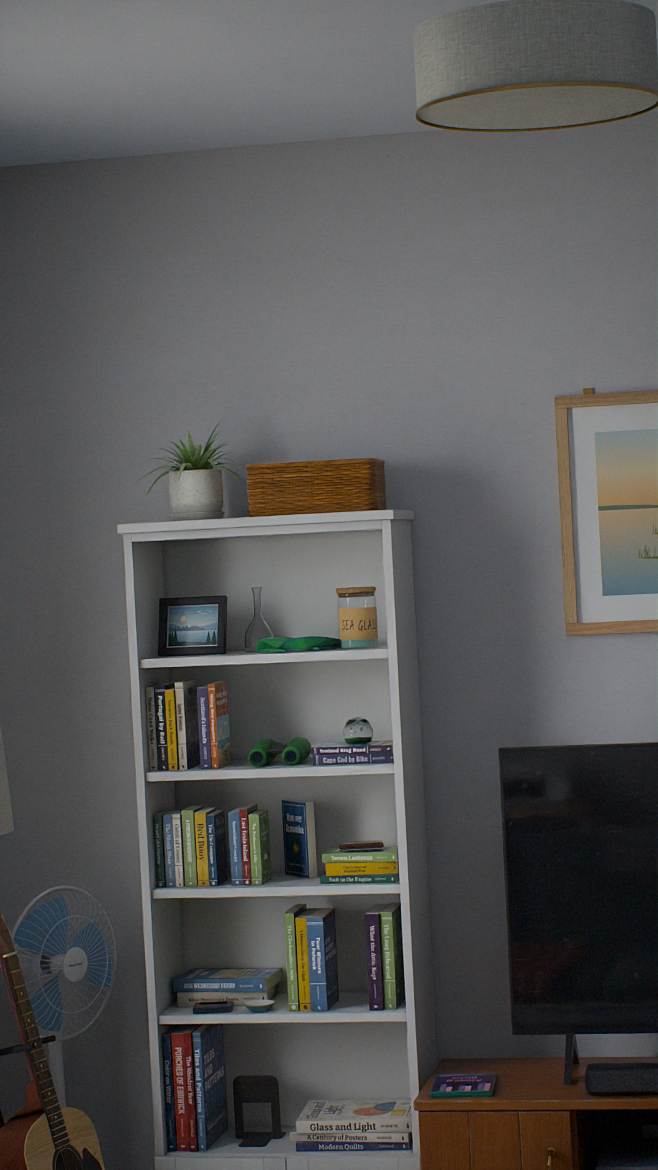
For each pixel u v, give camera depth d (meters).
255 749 5.539
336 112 5.378
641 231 5.587
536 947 5.417
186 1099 5.569
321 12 4.370
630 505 5.598
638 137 5.583
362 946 5.725
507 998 5.698
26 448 5.888
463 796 5.704
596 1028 5.396
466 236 5.666
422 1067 5.496
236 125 5.478
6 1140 5.232
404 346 5.702
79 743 5.883
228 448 5.791
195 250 5.793
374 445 5.722
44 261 5.866
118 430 5.842
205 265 5.789
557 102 3.964
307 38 4.586
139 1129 5.881
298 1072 5.763
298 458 5.758
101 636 5.865
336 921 5.735
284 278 5.753
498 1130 5.192
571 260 5.620
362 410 5.725
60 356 5.865
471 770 5.699
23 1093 5.936
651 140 5.577
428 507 5.701
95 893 5.886
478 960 5.708
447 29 3.870
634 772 5.364
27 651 5.902
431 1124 5.220
